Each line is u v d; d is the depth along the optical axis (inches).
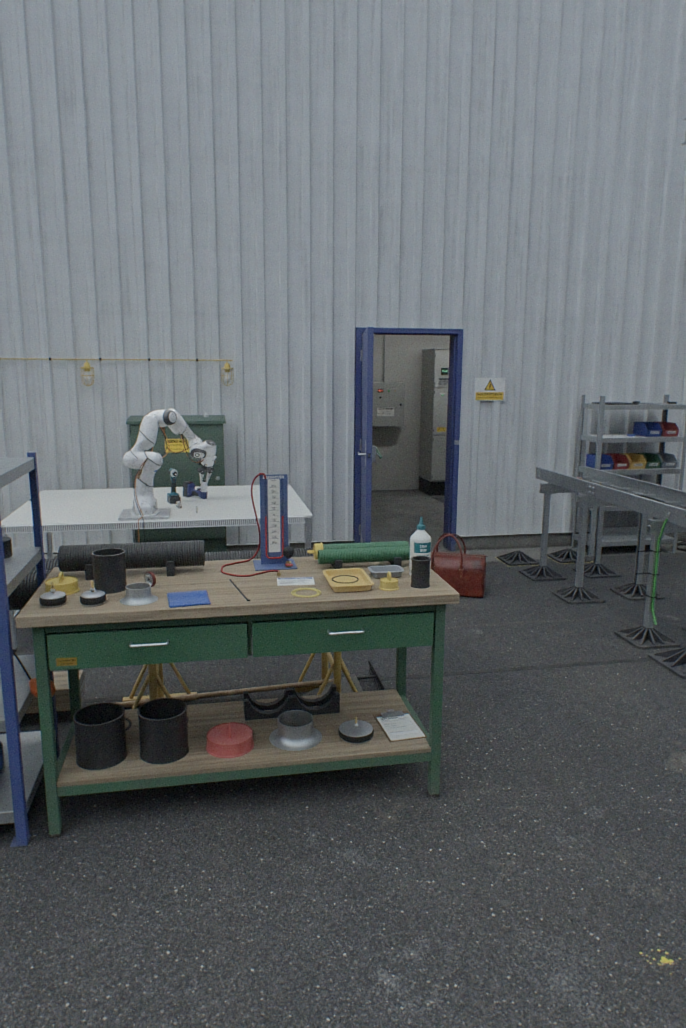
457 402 263.28
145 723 108.79
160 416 180.36
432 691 112.84
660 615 202.98
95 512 183.08
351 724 118.50
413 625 109.21
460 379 261.82
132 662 102.43
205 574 117.86
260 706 126.65
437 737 114.10
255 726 121.18
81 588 110.05
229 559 140.33
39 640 99.85
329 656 146.74
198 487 222.65
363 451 243.67
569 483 223.85
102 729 106.95
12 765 101.15
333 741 116.39
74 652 100.66
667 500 204.31
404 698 133.34
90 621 99.05
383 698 131.72
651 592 181.34
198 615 101.64
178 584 112.30
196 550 117.69
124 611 99.71
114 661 101.93
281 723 118.65
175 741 109.86
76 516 178.01
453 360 262.48
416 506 364.46
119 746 109.42
